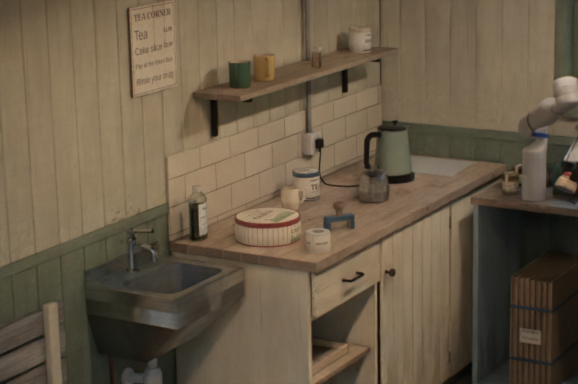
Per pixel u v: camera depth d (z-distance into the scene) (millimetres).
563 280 5978
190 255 5223
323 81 6121
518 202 5806
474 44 6304
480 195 5927
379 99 6552
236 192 5599
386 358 5541
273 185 5832
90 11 4749
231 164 5549
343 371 5593
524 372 6021
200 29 5301
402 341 5647
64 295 4780
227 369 5248
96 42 4792
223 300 4932
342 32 6219
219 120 5472
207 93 5261
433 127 6477
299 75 5593
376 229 5347
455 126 6430
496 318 6220
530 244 6368
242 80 5332
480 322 6072
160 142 5158
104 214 4924
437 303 5896
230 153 5535
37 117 4576
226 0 5429
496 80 6287
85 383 4923
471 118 6384
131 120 4998
